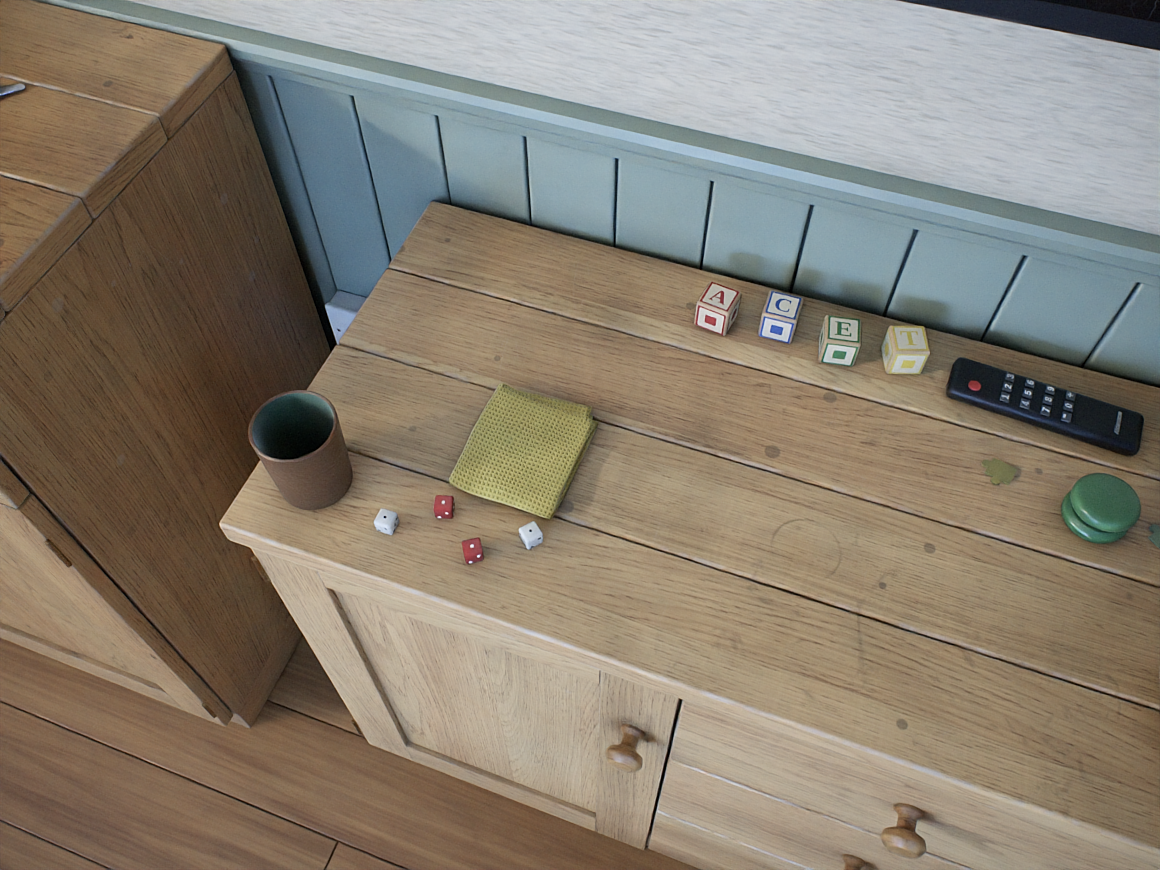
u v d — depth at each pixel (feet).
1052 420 2.866
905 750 2.375
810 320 3.161
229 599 4.283
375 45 3.109
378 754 4.814
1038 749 2.374
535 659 2.841
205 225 3.379
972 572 2.645
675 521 2.742
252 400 3.996
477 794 4.702
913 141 2.701
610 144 2.993
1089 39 2.322
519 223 3.428
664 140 2.916
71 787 4.734
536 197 3.356
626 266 3.304
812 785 2.852
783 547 2.692
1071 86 2.425
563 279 3.272
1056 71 2.409
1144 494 2.780
